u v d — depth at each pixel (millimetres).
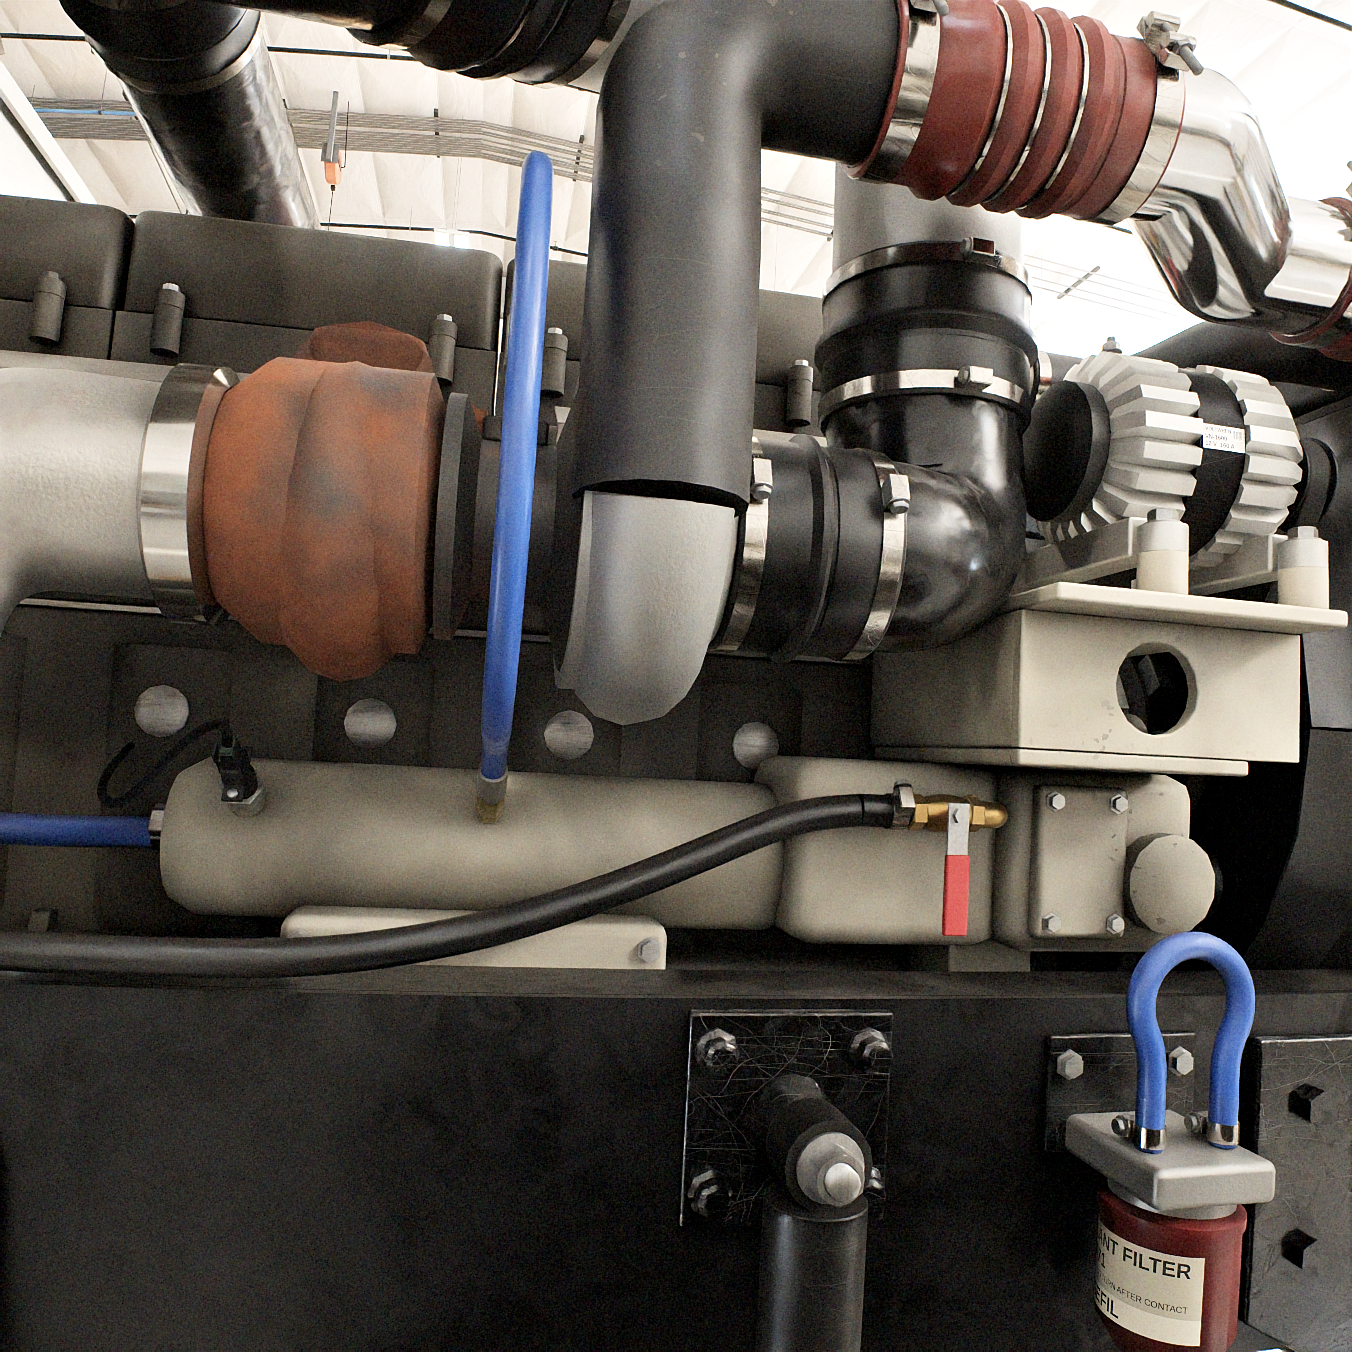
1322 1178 729
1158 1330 606
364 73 9268
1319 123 8357
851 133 605
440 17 576
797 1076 657
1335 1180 731
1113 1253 634
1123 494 735
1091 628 713
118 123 9579
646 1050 652
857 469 617
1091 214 660
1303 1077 731
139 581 558
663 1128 651
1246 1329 724
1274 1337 714
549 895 659
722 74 546
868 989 711
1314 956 924
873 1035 664
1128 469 726
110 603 852
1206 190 641
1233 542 765
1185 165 627
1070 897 782
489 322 950
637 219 524
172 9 684
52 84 9121
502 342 961
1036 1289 693
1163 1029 725
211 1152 597
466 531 567
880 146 605
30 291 868
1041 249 11054
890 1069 672
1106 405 745
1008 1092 698
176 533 527
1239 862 1161
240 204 949
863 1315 668
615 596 534
